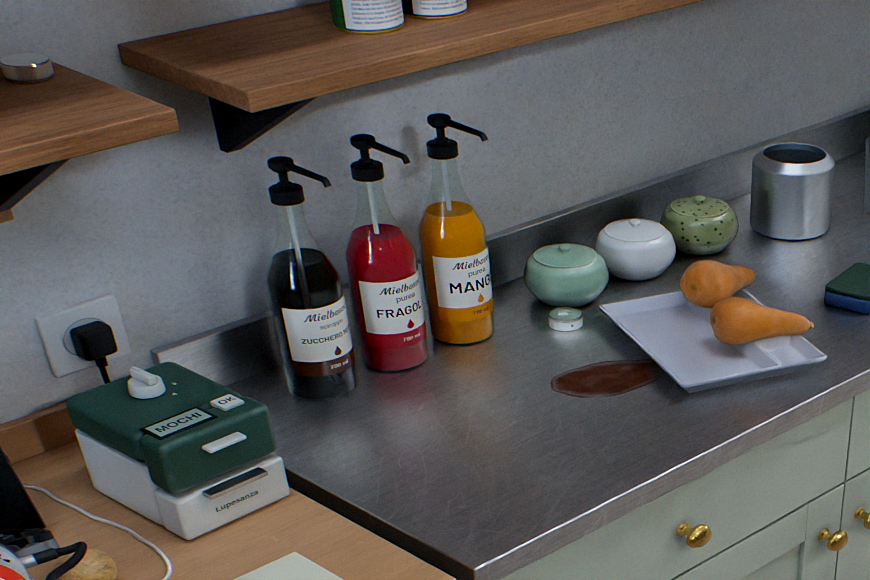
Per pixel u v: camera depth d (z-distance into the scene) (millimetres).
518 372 1845
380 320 1778
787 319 1880
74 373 1652
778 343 1910
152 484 1506
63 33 1458
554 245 1989
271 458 1562
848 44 2353
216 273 1720
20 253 1538
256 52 1495
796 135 2345
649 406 1793
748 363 1874
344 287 1850
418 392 1796
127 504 1562
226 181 1670
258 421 1520
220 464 1510
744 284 1985
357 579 1494
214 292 1731
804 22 2250
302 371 1738
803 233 2185
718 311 1853
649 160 2154
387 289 1751
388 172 1826
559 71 1946
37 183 1410
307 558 1519
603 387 1823
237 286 1750
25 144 1278
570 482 1652
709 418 1776
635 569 1748
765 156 2138
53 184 1527
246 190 1694
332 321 1708
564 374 1846
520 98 1920
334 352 1733
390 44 1533
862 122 2455
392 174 1832
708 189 2255
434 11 1601
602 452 1705
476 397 1792
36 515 1507
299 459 1666
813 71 2323
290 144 1706
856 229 2238
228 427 1495
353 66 1475
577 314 1938
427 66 1538
